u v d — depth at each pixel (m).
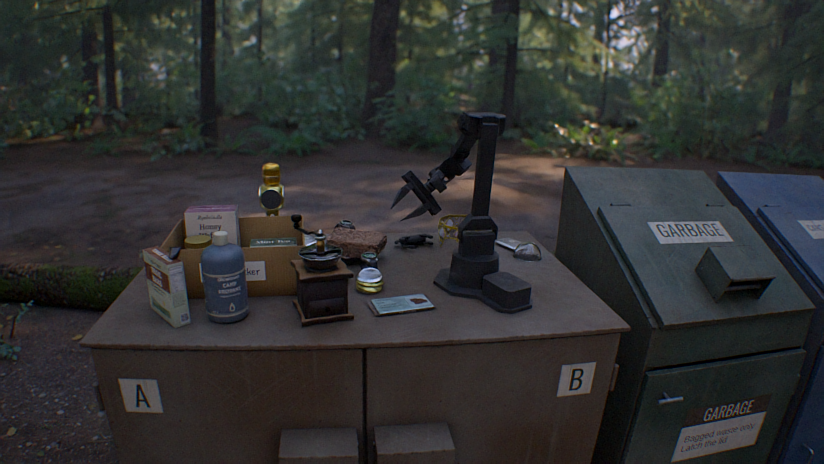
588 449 1.269
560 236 1.845
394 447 1.081
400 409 1.143
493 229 1.374
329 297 1.142
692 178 1.828
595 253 1.580
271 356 1.061
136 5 10.013
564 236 1.811
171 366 1.038
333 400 1.113
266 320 1.150
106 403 1.044
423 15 15.438
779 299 1.334
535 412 1.201
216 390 1.069
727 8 15.161
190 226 1.350
